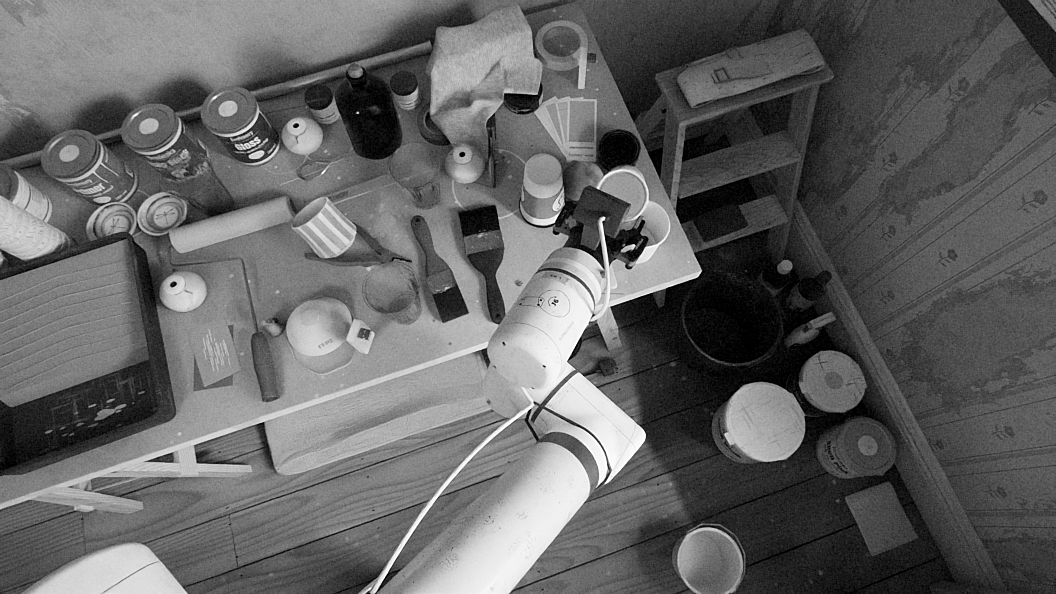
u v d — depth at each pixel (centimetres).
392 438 187.6
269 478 184.8
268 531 180.0
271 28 125.3
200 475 168.4
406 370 114.7
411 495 183.0
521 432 188.7
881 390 178.8
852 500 180.4
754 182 212.2
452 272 118.8
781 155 166.8
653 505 181.6
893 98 141.8
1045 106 108.2
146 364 114.3
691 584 171.3
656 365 195.2
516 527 67.7
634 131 130.4
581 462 78.5
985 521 157.1
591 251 88.8
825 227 184.0
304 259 121.4
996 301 131.8
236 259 118.8
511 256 121.3
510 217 124.0
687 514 180.7
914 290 155.3
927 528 178.5
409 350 115.2
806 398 178.0
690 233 184.1
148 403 112.0
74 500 149.8
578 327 81.5
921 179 141.4
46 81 119.4
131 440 110.2
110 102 128.6
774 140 168.3
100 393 112.6
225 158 128.9
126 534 180.0
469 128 128.2
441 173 127.4
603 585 174.7
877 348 177.6
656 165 218.6
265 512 181.7
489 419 190.1
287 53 132.2
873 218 161.7
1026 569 148.4
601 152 125.1
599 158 126.5
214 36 122.6
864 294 175.9
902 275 157.9
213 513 181.7
